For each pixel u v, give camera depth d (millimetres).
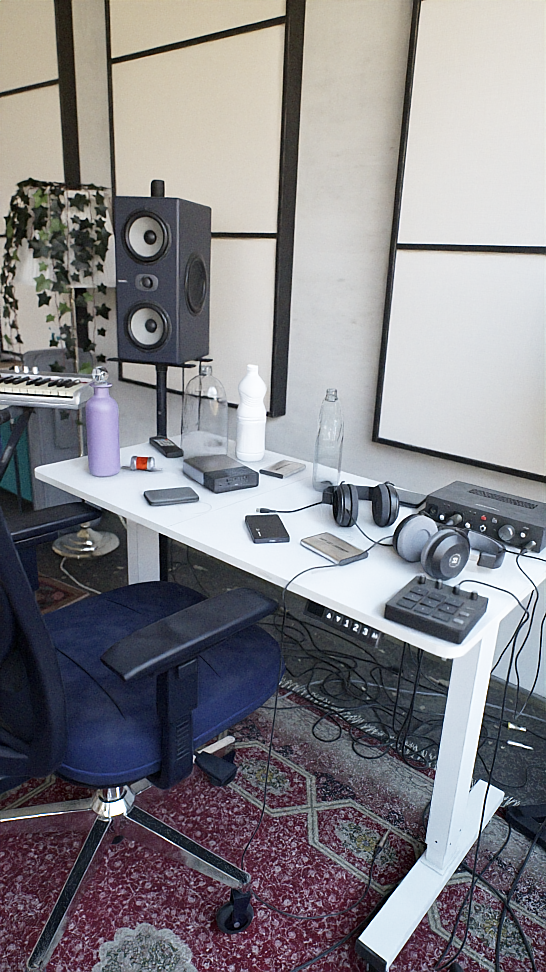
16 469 3019
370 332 2242
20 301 3526
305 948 1352
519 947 1373
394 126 2022
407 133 1927
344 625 1100
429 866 1440
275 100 2200
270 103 2214
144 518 1409
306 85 2189
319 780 1791
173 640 1034
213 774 1275
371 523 1437
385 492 1379
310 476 1731
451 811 1371
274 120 2220
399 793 1759
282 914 1420
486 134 1784
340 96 2117
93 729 1151
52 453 3072
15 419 3155
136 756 1130
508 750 1941
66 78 2904
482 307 1898
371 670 2278
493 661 2217
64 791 1717
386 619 1052
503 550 1239
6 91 3168
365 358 2278
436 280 1970
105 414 1596
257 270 2411
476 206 1844
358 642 2458
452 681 1296
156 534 1954
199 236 2049
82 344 3294
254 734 1953
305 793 1745
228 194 2422
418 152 1920
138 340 2028
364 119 2081
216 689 1273
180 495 1509
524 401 1880
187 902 1437
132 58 2574
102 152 2932
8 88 3172
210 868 1360
